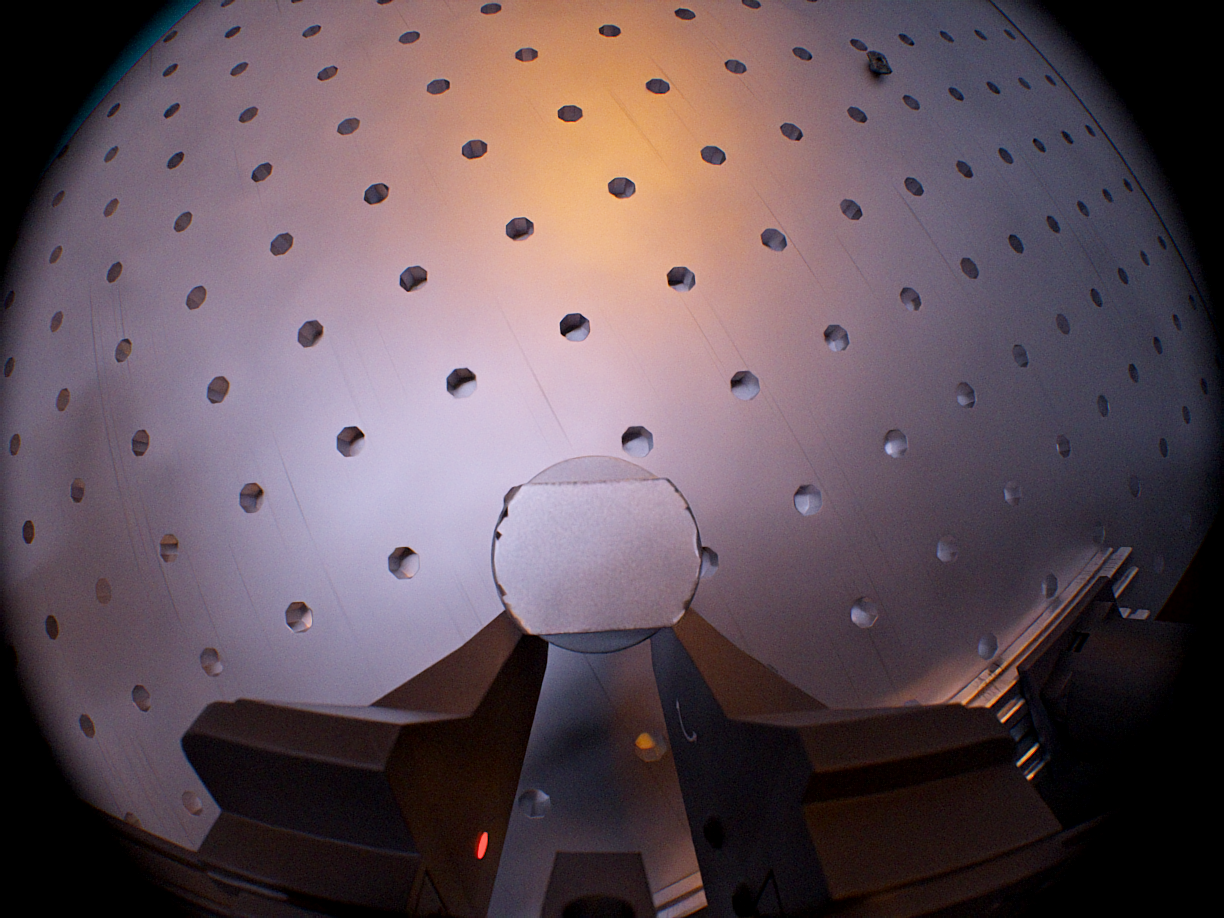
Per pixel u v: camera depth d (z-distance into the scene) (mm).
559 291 194
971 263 212
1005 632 182
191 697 159
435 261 194
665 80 217
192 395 179
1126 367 210
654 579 86
